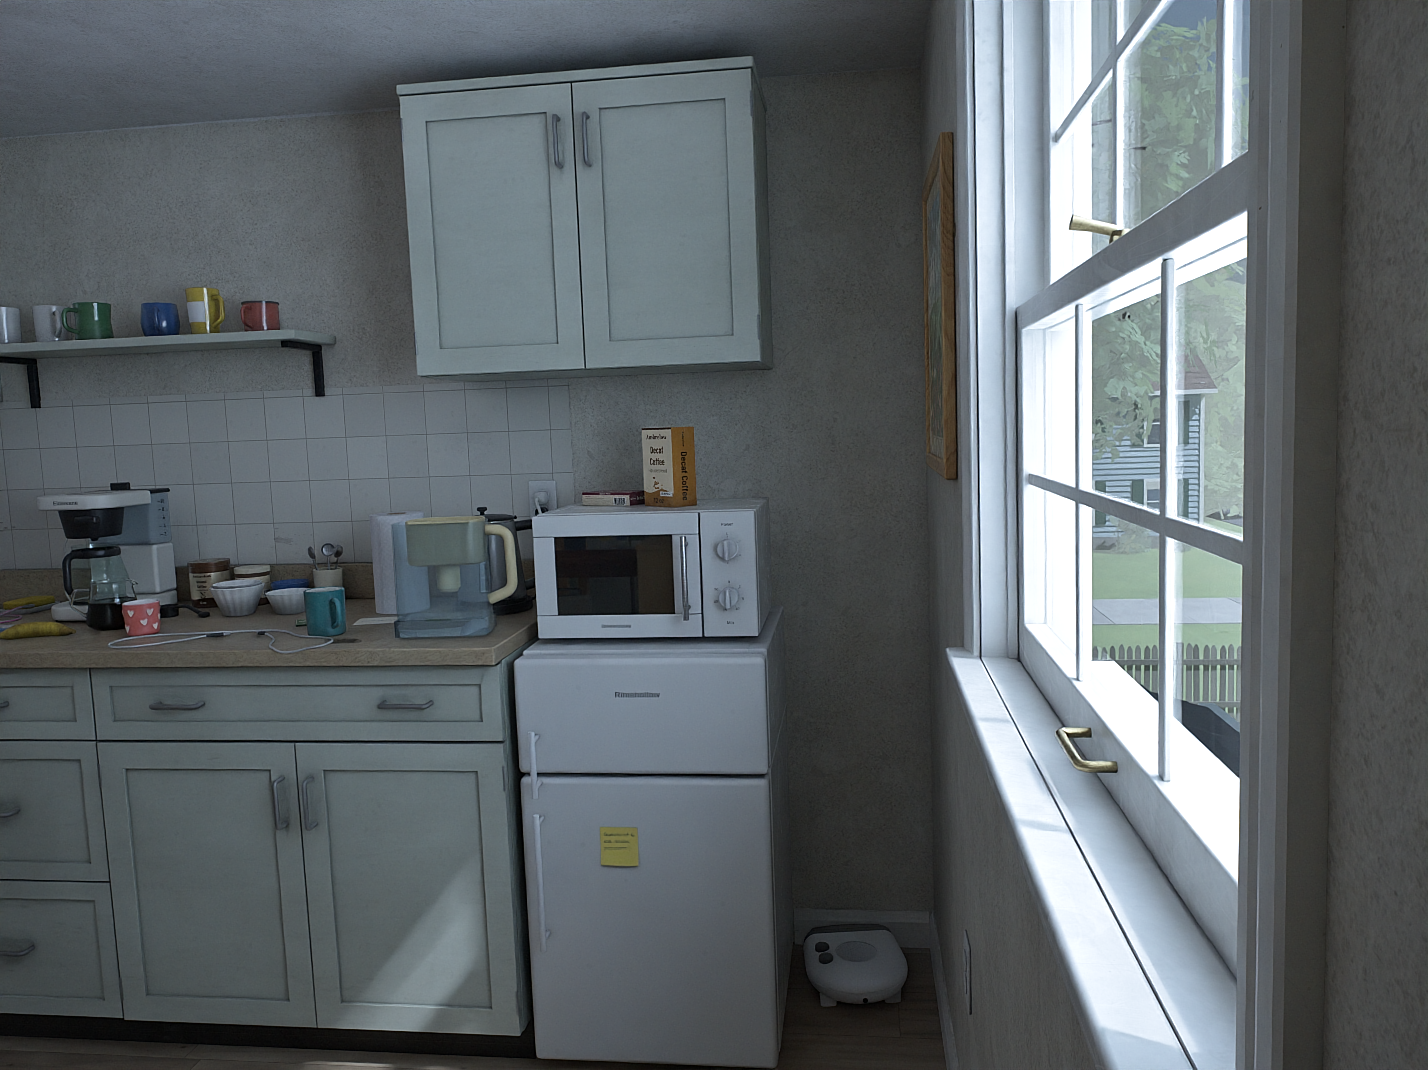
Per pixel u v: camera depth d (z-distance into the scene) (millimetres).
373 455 2665
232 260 2662
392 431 2652
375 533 2423
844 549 2543
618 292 2220
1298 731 378
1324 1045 387
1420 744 315
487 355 2263
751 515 2078
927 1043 2212
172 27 2028
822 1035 2254
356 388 2652
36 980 2256
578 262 2217
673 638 2185
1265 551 390
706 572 2102
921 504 2509
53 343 2531
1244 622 428
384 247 2609
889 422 2498
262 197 2635
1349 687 360
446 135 2231
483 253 2248
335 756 2104
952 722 1948
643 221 2198
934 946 2468
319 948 2153
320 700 2104
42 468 2785
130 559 2611
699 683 2010
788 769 2565
